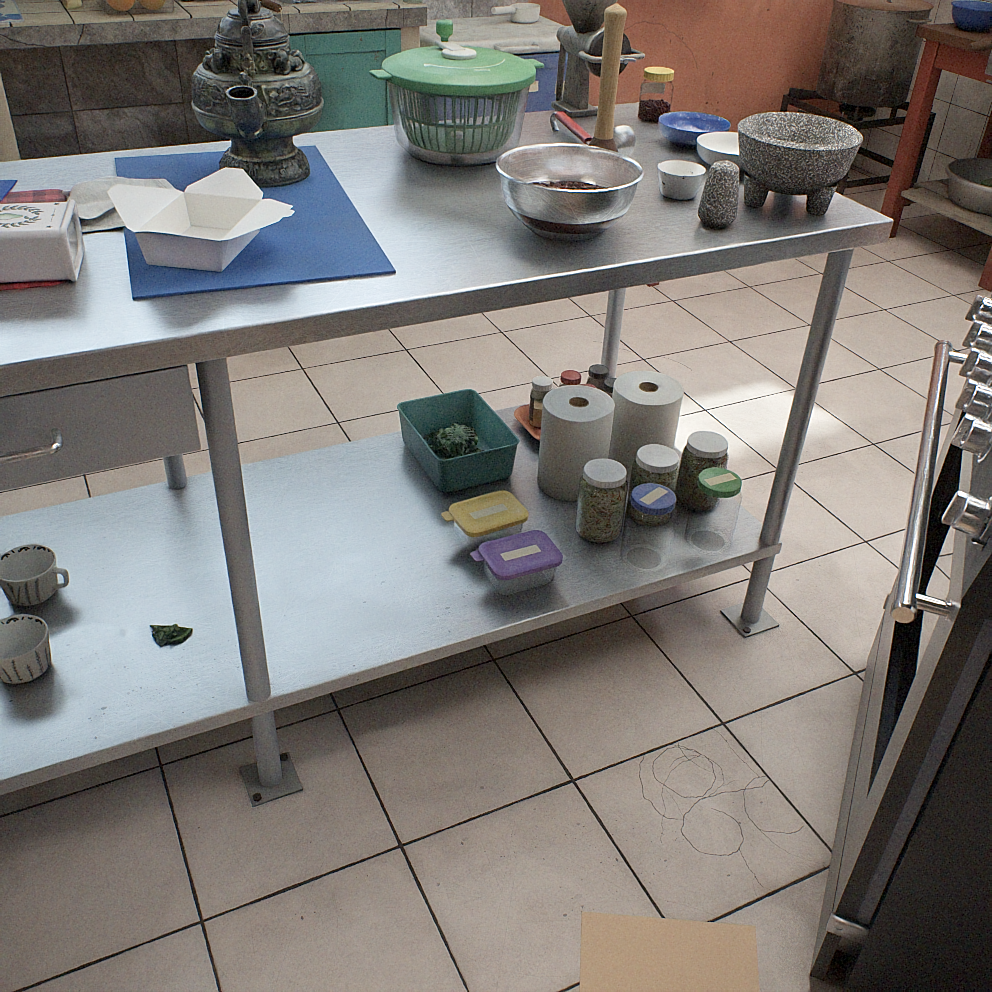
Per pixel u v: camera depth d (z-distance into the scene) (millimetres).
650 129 1999
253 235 1449
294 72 1559
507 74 1682
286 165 1632
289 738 1860
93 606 1808
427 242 1477
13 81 3158
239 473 1393
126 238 1435
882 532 2447
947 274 3777
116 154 1747
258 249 1421
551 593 1885
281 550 1957
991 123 4010
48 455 1220
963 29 3595
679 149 1898
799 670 2054
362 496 2112
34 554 1834
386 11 2935
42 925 1545
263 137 1563
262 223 1350
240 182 1468
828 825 1750
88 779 1768
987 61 3469
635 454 2148
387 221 1539
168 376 1233
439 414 2300
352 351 3098
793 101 4272
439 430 2226
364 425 2753
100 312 1251
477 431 2317
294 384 2920
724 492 1914
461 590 1882
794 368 3120
